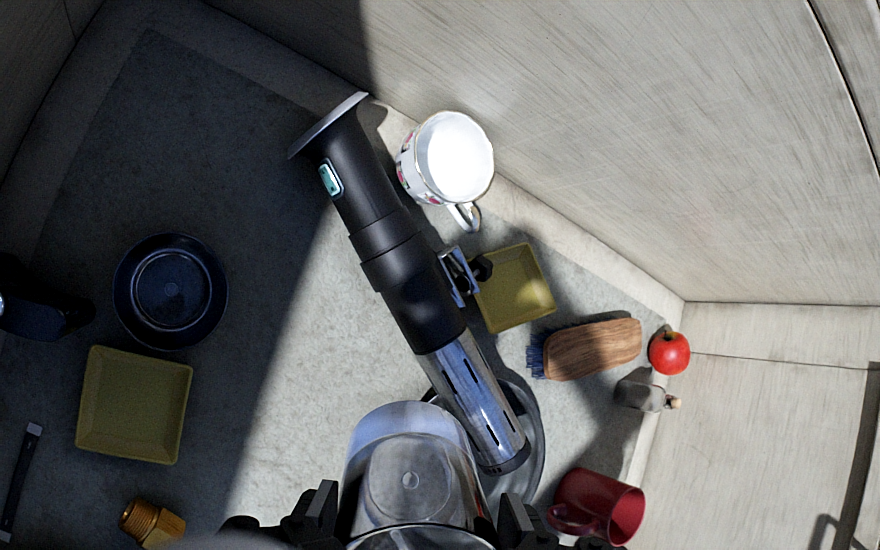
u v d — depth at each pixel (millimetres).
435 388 434
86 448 299
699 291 718
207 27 370
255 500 393
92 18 312
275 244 411
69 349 311
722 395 669
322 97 435
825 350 561
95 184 323
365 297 460
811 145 310
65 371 308
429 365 418
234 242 390
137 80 338
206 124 374
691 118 343
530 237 579
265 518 397
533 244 582
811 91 262
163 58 349
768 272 557
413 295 400
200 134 371
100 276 326
